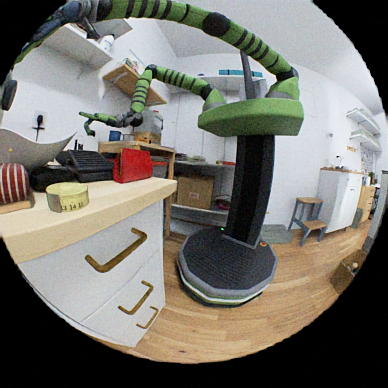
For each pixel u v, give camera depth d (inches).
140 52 29.78
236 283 12.26
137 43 26.46
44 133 10.42
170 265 25.46
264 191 22.30
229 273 15.02
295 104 10.98
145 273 7.49
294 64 36.77
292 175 41.57
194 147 55.14
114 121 16.38
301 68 35.37
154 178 10.99
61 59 7.77
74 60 10.98
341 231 17.97
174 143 57.49
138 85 19.83
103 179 7.09
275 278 16.16
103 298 2.54
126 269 5.38
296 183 40.75
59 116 13.06
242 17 21.64
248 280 12.41
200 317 9.21
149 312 6.36
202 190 38.84
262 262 16.29
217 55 51.12
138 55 29.53
